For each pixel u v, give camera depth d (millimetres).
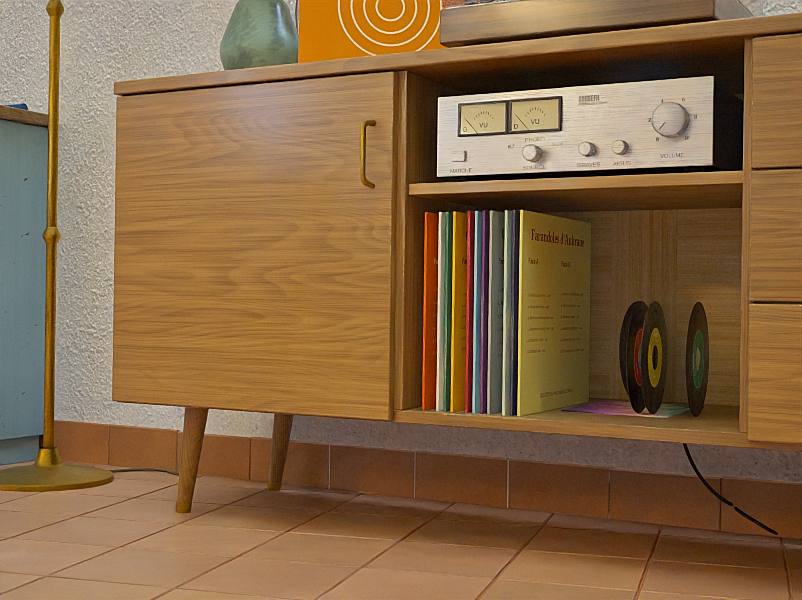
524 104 1746
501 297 1809
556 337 1882
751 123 1551
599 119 1690
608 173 1752
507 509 2188
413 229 1847
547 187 1718
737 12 1737
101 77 2713
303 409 1888
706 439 1593
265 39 2170
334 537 1910
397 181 1828
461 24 1799
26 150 2696
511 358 1758
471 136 1787
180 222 2013
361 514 2116
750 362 1548
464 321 1837
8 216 2651
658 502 2060
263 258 1928
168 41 2618
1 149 2630
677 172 1726
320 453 2402
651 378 1768
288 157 1906
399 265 1825
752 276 1547
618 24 1679
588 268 2016
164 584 1584
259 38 2168
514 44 1711
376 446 2350
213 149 1980
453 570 1689
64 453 2746
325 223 1871
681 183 1622
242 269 1949
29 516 2052
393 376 1824
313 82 1884
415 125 1849
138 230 2058
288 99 1907
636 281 2074
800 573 1701
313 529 1973
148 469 2595
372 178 1829
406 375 1832
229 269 1962
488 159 1774
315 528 1982
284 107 1911
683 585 1620
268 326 1922
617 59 1719
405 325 1827
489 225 1796
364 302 1834
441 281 1819
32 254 2716
